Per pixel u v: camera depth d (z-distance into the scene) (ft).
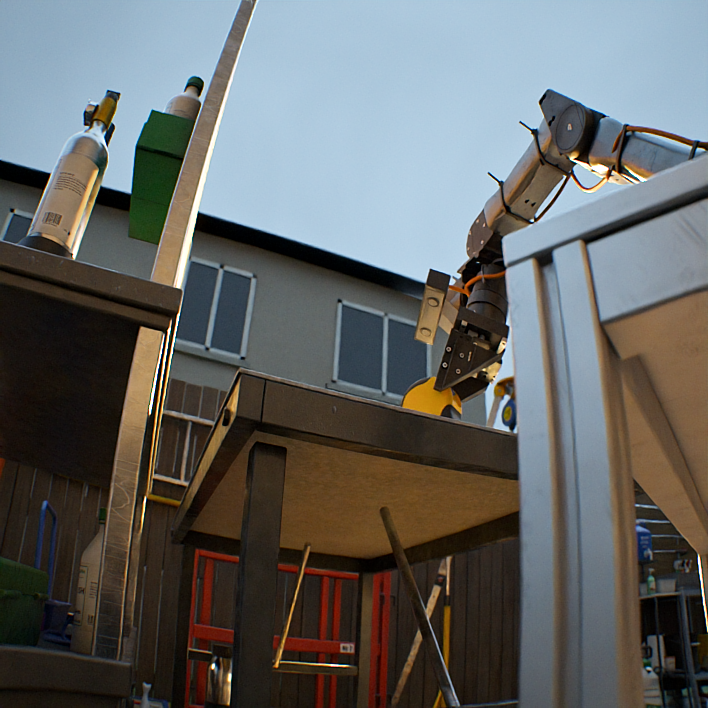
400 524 3.522
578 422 0.636
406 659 10.021
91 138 2.123
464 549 3.560
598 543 0.564
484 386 2.447
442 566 10.075
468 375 2.194
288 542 4.439
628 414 0.910
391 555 4.559
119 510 1.543
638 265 0.649
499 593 11.420
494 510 3.123
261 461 1.764
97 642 1.363
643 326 0.658
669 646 11.306
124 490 1.573
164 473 9.474
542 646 0.561
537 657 0.559
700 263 0.586
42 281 1.657
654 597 10.925
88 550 2.143
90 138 2.119
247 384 1.691
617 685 0.486
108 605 1.419
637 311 0.634
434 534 3.797
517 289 0.764
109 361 2.047
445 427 1.940
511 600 11.479
